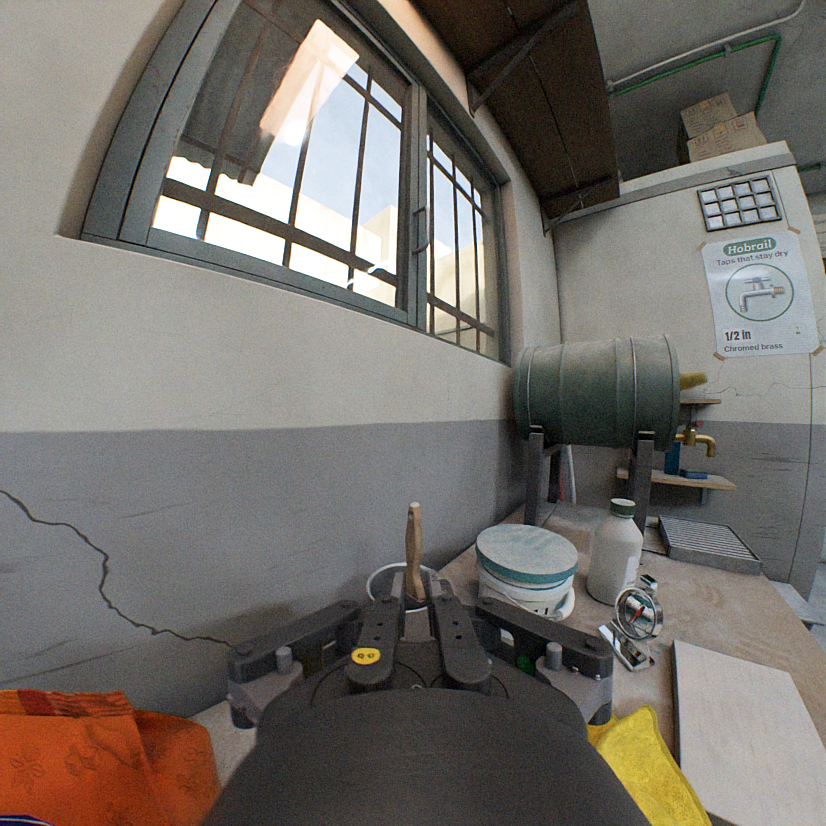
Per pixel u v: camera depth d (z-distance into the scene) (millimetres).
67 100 96
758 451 729
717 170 732
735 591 278
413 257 492
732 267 765
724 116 700
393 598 111
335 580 313
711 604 269
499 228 855
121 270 153
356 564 339
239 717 55
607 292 1162
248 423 240
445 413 489
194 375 202
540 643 72
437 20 444
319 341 296
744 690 135
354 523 337
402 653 72
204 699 185
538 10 385
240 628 222
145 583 166
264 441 252
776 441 682
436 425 469
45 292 117
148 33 122
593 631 276
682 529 474
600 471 1200
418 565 270
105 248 142
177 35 158
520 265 840
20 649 93
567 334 1320
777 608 219
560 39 447
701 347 885
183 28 159
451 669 54
